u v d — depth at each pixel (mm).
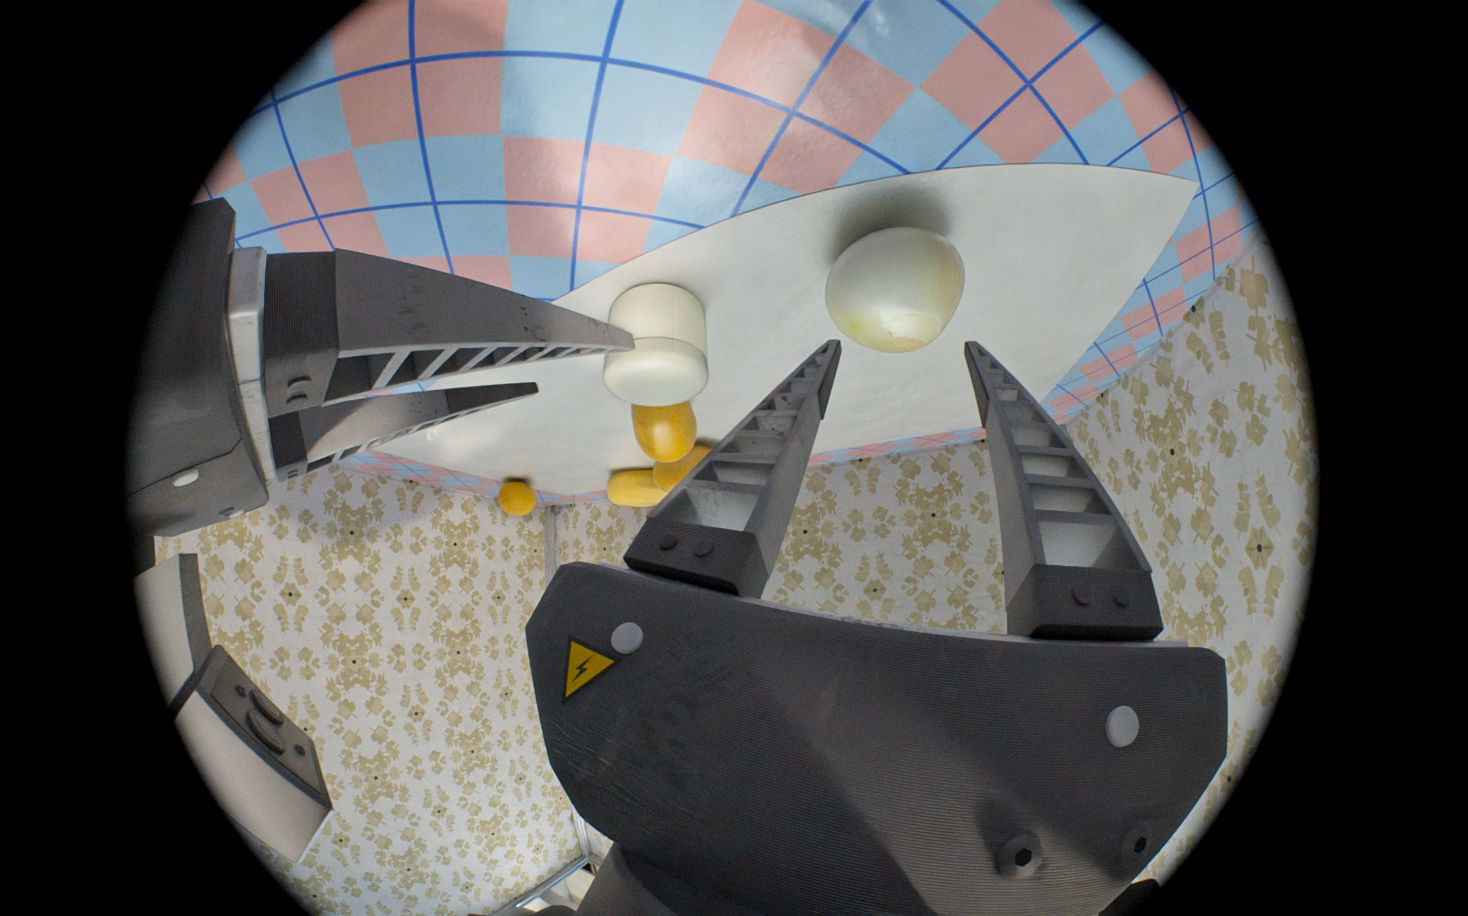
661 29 62
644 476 568
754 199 143
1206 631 139
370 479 467
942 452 547
